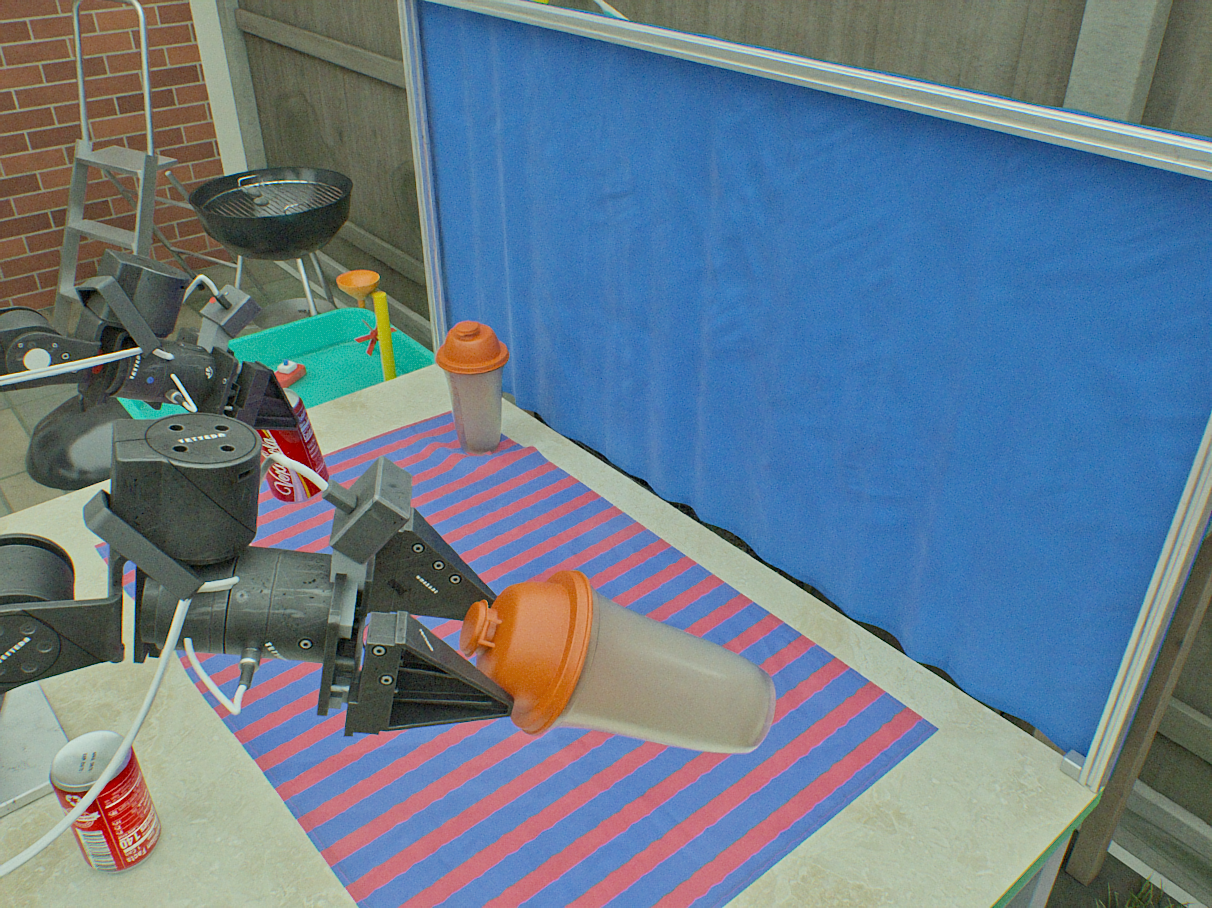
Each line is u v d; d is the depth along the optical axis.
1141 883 1.857
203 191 3.118
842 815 0.964
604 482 1.439
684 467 1.364
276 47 3.797
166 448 0.514
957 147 0.890
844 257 1.026
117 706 1.083
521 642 0.587
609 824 0.956
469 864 0.920
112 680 1.115
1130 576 0.905
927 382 1.007
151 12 3.851
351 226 3.761
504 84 1.354
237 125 4.227
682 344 1.271
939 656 1.121
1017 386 0.930
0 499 2.934
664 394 1.324
